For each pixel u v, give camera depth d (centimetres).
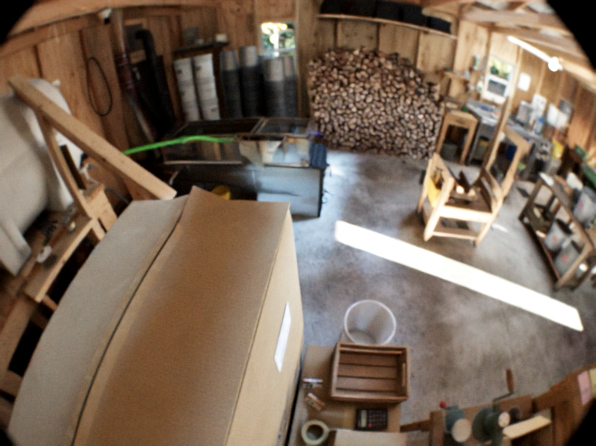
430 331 160.7
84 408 24.6
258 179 234.3
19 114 70.5
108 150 93.0
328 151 354.8
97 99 200.8
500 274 189.1
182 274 45.5
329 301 185.5
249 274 44.7
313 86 301.1
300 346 100.4
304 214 252.9
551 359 117.4
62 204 118.1
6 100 62.2
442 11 219.1
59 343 34.3
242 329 37.0
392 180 299.5
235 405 29.2
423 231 234.3
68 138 89.0
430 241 224.3
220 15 287.5
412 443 96.9
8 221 75.6
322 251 220.8
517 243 215.5
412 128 309.7
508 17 115.4
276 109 311.8
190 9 278.3
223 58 290.4
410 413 121.2
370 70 266.6
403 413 122.0
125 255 50.9
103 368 30.4
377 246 222.6
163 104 294.6
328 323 172.7
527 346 133.7
